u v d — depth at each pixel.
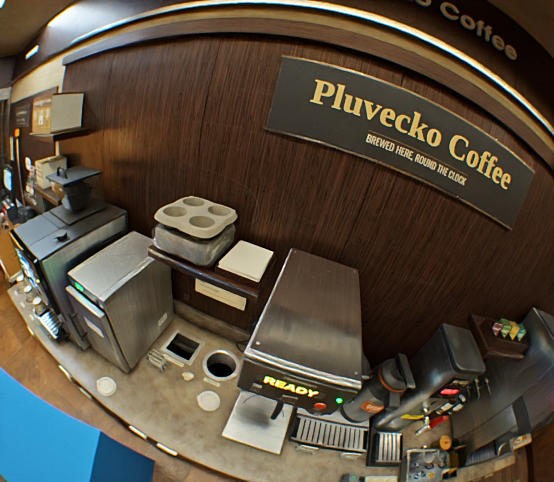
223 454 0.603
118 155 0.848
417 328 0.827
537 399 0.306
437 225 0.642
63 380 1.102
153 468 0.863
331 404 0.392
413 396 0.628
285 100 0.597
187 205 0.730
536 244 0.517
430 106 0.488
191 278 1.024
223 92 0.641
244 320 1.049
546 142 0.371
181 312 1.131
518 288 0.610
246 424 0.717
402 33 0.428
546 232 0.479
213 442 0.639
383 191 0.653
